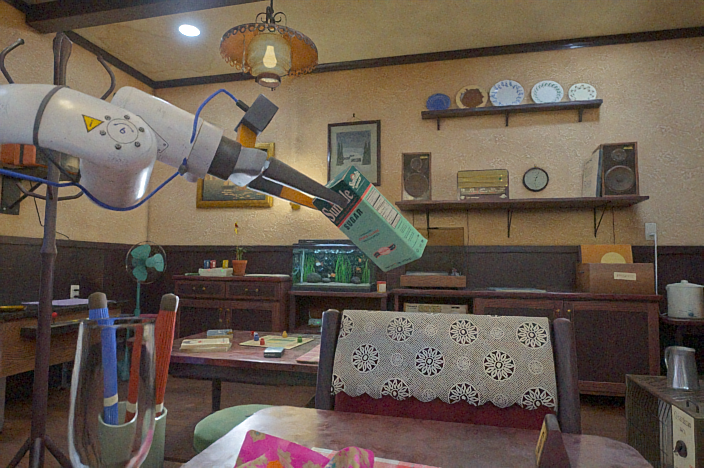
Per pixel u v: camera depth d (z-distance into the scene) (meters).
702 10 2.791
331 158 3.569
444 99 3.382
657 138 3.021
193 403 2.709
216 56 3.519
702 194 2.930
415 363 0.777
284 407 0.772
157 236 3.925
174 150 0.534
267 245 3.642
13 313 2.173
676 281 2.923
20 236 2.790
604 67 3.137
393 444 0.618
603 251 2.935
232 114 3.835
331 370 0.836
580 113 3.117
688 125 2.981
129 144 0.441
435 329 0.806
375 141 3.491
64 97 0.423
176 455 1.600
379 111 3.516
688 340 2.881
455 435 0.653
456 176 3.332
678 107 3.004
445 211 3.332
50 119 0.408
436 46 3.318
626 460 0.571
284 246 3.603
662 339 2.845
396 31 3.112
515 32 3.102
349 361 0.821
